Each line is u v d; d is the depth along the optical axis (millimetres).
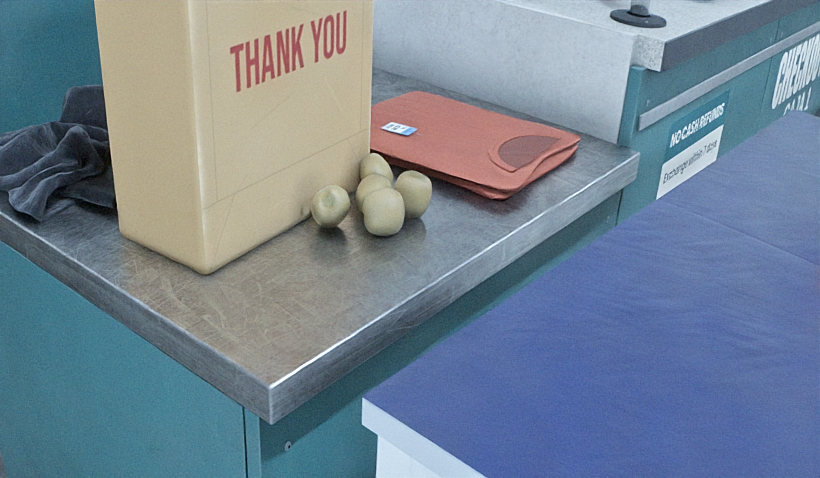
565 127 1257
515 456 605
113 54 851
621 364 693
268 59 858
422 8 1361
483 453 608
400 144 1134
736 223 906
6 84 2348
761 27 1476
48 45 2398
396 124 1185
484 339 721
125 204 947
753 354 706
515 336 724
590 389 666
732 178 1006
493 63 1308
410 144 1133
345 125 1000
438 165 1080
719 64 1367
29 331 1115
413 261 924
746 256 846
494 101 1335
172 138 844
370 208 945
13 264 1069
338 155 1011
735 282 803
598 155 1172
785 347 716
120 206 954
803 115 1218
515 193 1060
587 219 1177
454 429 629
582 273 810
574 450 610
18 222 1016
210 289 881
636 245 858
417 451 634
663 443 615
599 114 1212
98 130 1133
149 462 994
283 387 765
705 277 809
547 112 1274
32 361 1148
